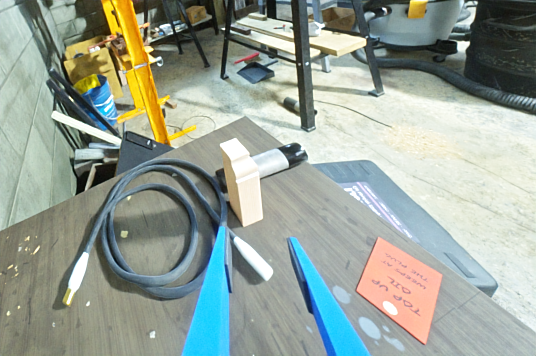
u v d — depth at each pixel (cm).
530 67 100.5
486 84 115.0
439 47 138.1
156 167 38.6
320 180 30.3
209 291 10.2
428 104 119.2
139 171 38.8
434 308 19.1
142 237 30.2
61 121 111.7
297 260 11.6
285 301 21.7
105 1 151.0
